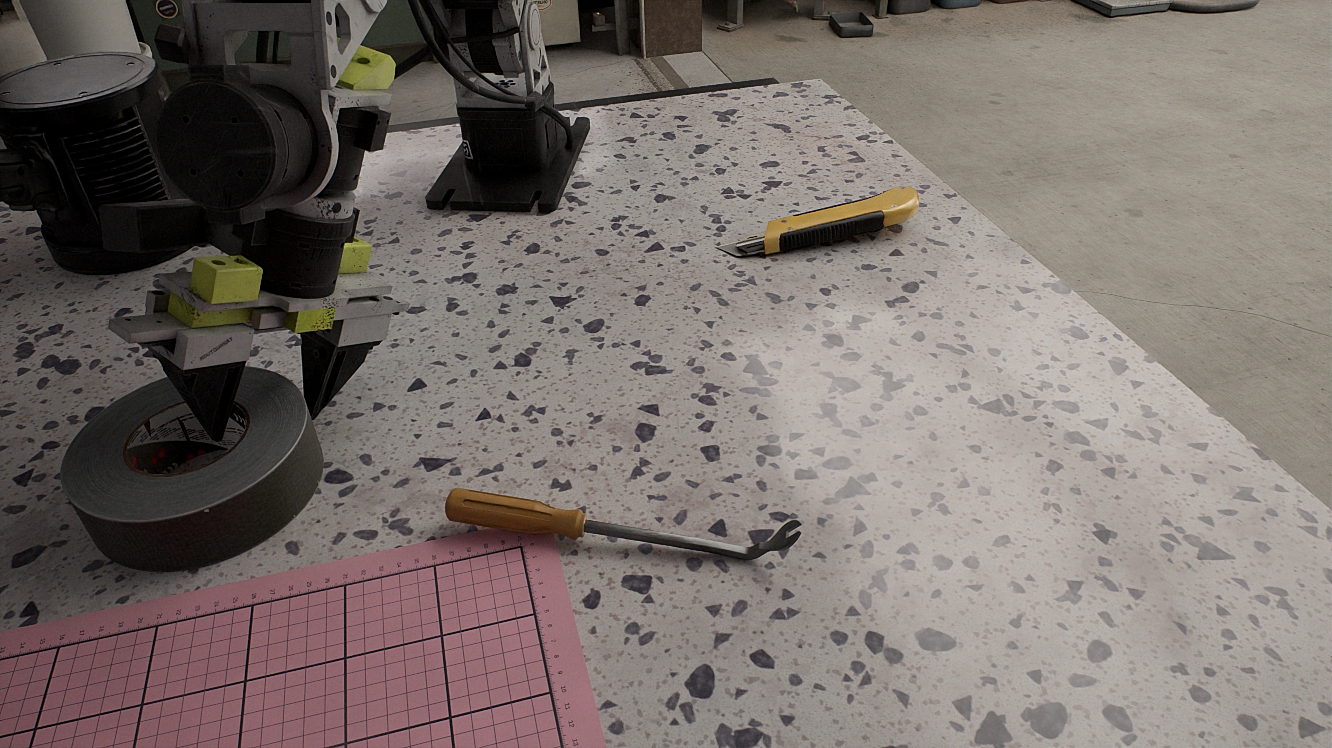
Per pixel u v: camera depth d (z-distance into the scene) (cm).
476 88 78.5
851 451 59.3
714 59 374.7
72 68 77.5
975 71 357.7
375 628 48.7
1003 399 63.1
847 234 79.9
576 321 71.9
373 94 52.6
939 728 43.6
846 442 60.0
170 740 43.7
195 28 46.5
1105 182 278.8
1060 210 265.0
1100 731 43.3
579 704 44.8
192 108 42.8
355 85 51.8
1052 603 49.3
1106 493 55.7
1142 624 48.1
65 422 63.4
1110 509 54.7
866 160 94.3
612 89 350.0
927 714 44.2
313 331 56.0
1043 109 325.7
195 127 43.1
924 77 353.4
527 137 88.8
